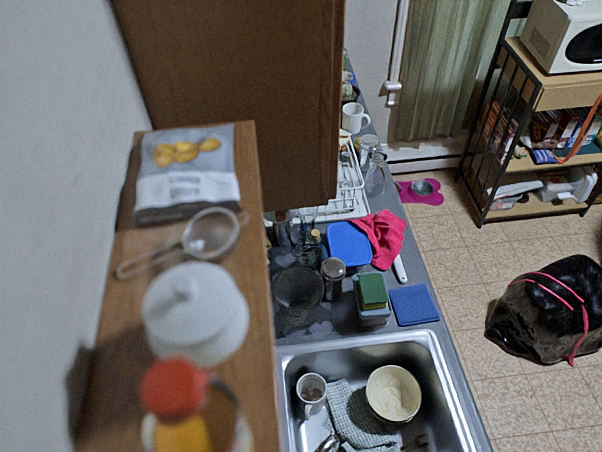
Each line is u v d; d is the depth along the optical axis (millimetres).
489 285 2422
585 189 2556
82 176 454
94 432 383
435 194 2857
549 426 1960
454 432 1102
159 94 721
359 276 1257
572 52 1919
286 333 1272
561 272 2034
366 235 1415
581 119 2324
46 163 384
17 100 350
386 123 2715
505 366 2134
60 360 371
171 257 500
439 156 2911
